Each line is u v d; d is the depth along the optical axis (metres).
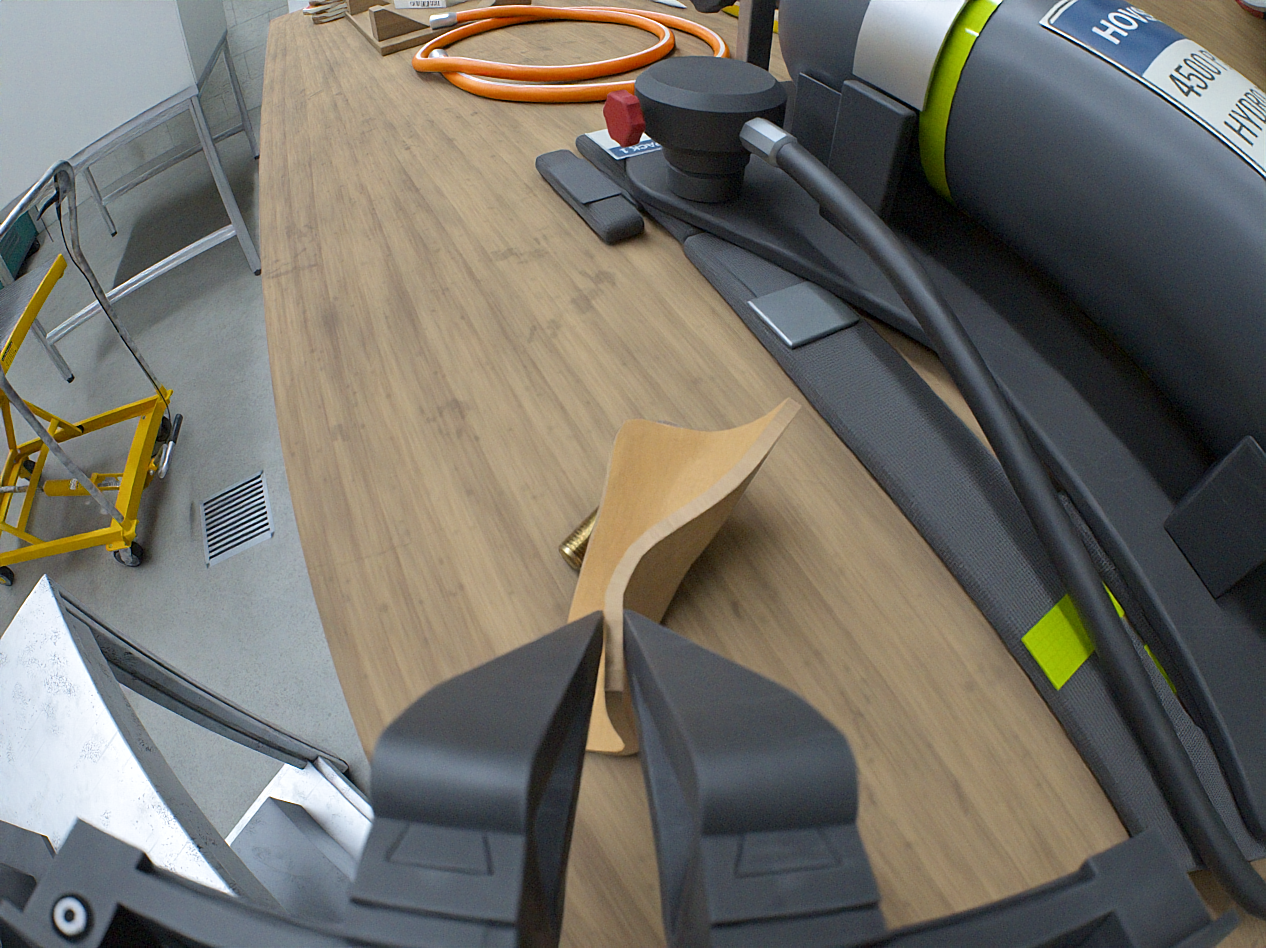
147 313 1.689
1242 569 0.142
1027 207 0.187
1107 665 0.151
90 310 1.408
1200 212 0.121
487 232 0.301
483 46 0.509
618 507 0.189
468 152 0.358
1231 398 0.135
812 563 0.197
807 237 0.264
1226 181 0.109
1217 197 0.114
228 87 2.641
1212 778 0.129
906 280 0.190
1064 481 0.196
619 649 0.136
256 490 1.273
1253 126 0.097
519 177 0.335
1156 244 0.140
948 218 0.284
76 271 1.953
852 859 0.059
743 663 0.178
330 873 0.630
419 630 0.182
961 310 0.239
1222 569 0.152
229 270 1.790
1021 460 0.172
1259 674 0.138
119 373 1.518
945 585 0.191
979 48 0.167
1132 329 0.171
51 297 1.856
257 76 2.708
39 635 0.325
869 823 0.149
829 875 0.058
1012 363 0.222
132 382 1.491
